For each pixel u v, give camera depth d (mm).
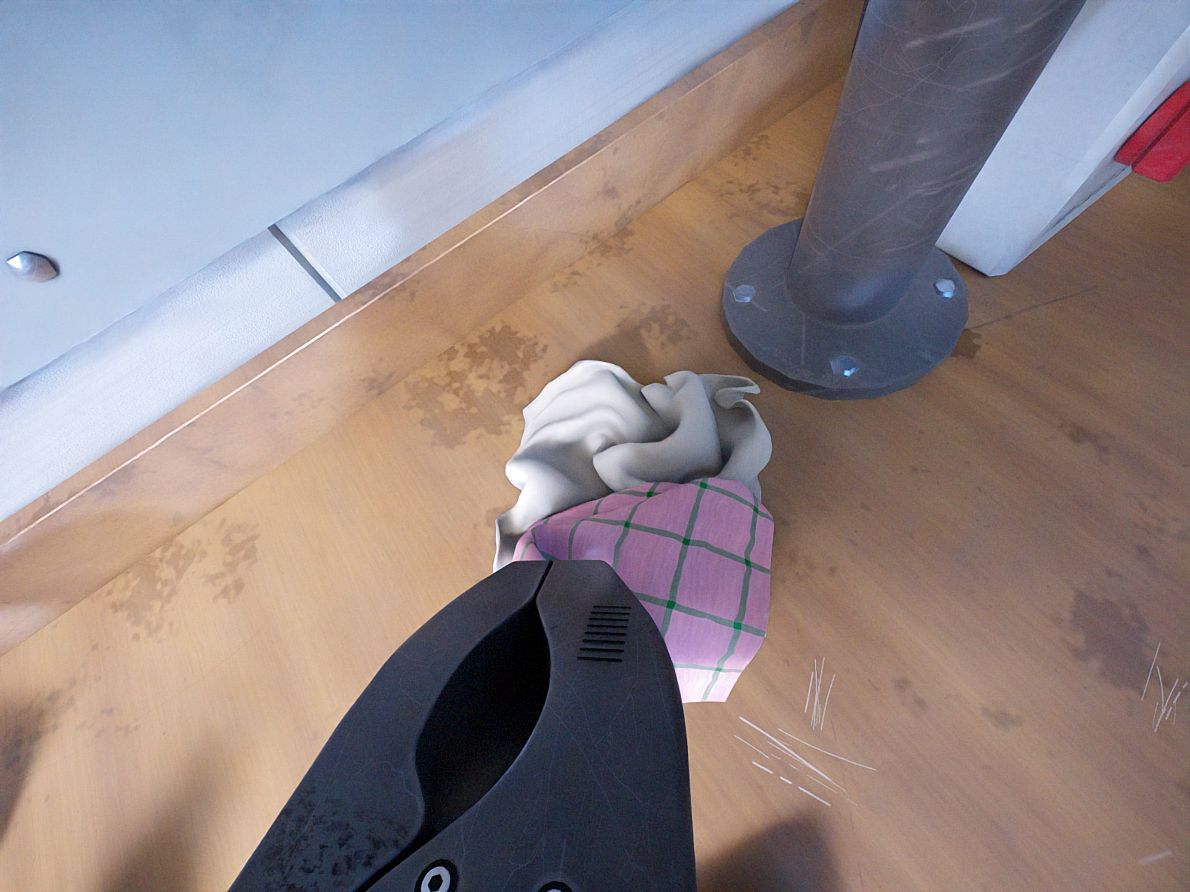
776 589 224
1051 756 183
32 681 271
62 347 197
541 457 258
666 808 67
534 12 215
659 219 338
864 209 196
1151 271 258
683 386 246
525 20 215
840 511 234
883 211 193
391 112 209
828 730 198
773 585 225
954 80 149
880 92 163
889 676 202
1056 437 231
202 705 248
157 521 284
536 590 124
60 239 175
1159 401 229
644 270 321
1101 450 225
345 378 292
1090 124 198
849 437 248
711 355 284
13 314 181
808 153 340
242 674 251
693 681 187
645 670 90
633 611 109
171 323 233
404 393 312
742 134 351
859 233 205
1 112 147
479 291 307
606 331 305
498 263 301
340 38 182
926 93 155
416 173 252
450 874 62
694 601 173
